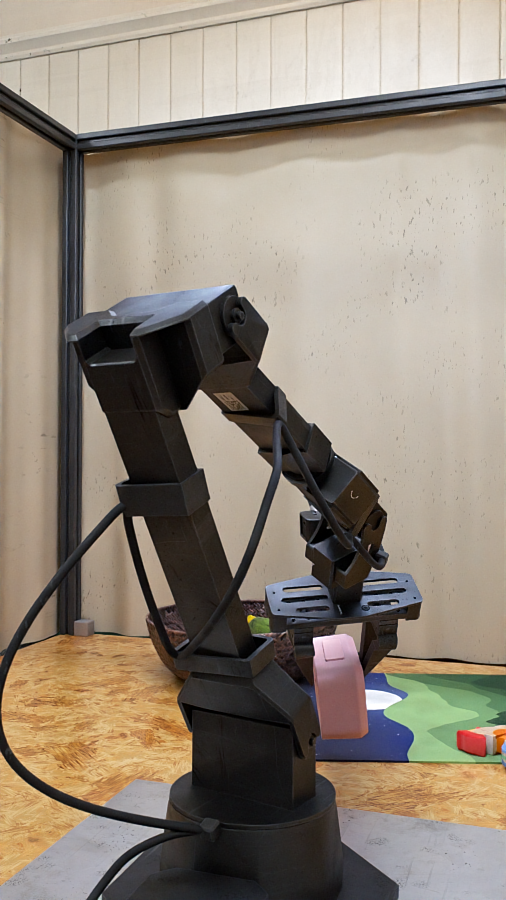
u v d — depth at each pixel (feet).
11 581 5.057
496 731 3.299
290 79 7.131
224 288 1.775
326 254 5.021
